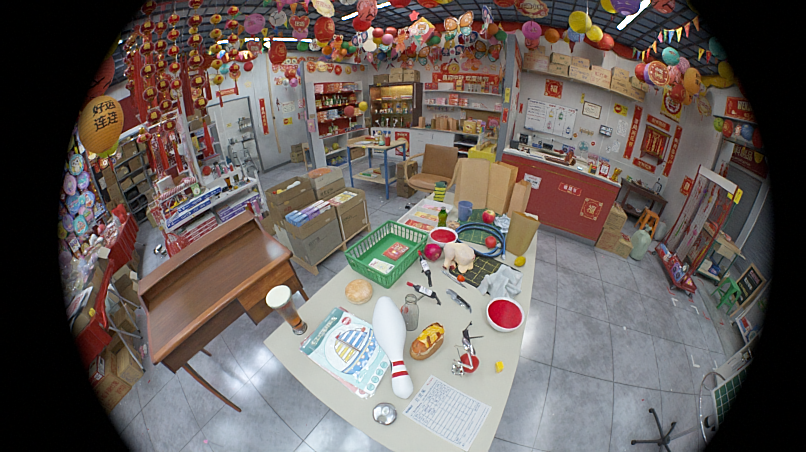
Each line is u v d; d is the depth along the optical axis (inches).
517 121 142.25
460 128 168.48
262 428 29.57
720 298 41.14
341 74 151.49
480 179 51.24
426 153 108.10
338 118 159.68
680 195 75.52
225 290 29.64
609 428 26.12
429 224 48.43
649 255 81.86
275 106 168.56
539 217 99.71
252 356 45.07
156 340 16.94
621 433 23.42
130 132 52.60
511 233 39.19
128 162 82.43
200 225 64.59
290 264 40.88
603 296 63.38
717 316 34.50
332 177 83.23
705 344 28.95
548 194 91.57
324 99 146.24
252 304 33.98
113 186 67.25
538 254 85.80
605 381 37.47
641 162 101.05
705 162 47.84
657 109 74.29
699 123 46.99
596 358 44.18
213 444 20.70
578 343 49.73
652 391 28.49
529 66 106.30
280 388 39.58
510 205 50.41
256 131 161.67
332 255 84.26
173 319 21.58
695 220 59.98
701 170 43.96
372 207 118.42
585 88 101.33
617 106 93.84
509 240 39.91
